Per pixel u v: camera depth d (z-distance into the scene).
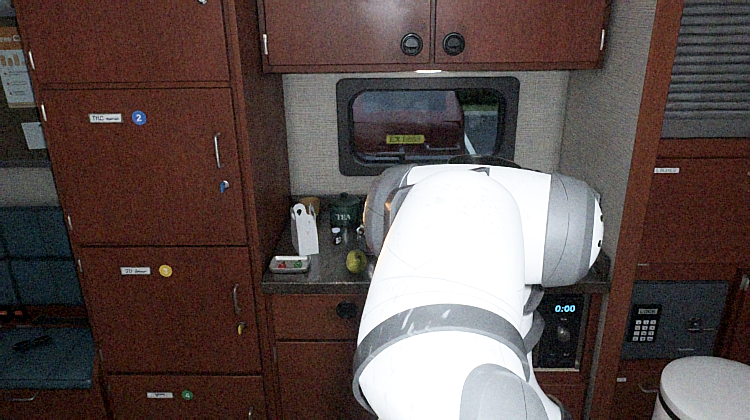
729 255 1.701
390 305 0.351
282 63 1.626
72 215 1.561
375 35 1.590
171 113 1.445
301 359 1.725
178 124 1.456
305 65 1.646
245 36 1.462
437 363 0.308
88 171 1.511
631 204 1.480
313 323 1.675
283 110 1.983
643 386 1.890
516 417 0.282
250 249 1.610
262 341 1.728
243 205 1.540
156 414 1.820
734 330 1.812
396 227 0.396
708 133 1.587
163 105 1.438
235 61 1.412
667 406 1.454
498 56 1.604
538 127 2.013
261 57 1.644
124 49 1.388
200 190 1.523
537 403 0.299
